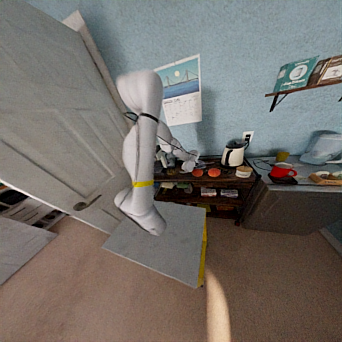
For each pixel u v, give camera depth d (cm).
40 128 48.2
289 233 95.6
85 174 65.8
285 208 71.5
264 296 71.9
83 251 119.3
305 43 51.5
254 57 57.7
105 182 79.4
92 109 71.7
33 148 46.1
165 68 68.0
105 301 82.6
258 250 93.6
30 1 59.7
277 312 65.8
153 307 75.9
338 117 68.1
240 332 62.3
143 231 50.8
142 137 27.2
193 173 79.5
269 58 57.0
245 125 82.2
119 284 89.8
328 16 45.8
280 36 51.6
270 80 62.6
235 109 76.2
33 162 46.1
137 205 29.7
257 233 105.3
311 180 62.3
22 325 79.1
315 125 73.4
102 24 60.4
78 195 61.6
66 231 147.4
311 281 74.0
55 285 96.7
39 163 48.3
